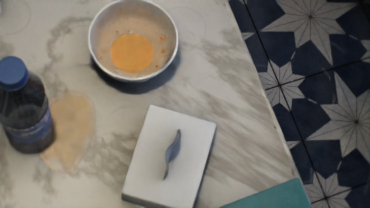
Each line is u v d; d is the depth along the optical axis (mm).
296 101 1884
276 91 1887
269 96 1881
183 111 1057
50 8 1091
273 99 1879
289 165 1046
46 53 1066
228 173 1034
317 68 1920
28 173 1005
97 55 1043
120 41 1073
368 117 1889
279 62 1915
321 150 1846
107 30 1063
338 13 1982
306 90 1896
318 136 1858
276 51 1925
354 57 1942
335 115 1882
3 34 1069
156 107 1012
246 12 1954
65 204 996
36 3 1091
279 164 1045
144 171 981
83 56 1070
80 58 1069
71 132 1030
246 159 1043
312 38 1948
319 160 1837
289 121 1864
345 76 1921
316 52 1936
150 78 1020
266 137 1057
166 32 1059
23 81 819
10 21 1077
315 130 1862
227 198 1022
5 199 989
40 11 1087
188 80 1074
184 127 1007
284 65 1914
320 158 1839
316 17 1970
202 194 1020
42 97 965
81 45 1076
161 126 1004
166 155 943
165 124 1006
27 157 1012
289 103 1880
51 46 1071
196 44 1094
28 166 1008
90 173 1014
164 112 1011
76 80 1057
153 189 974
